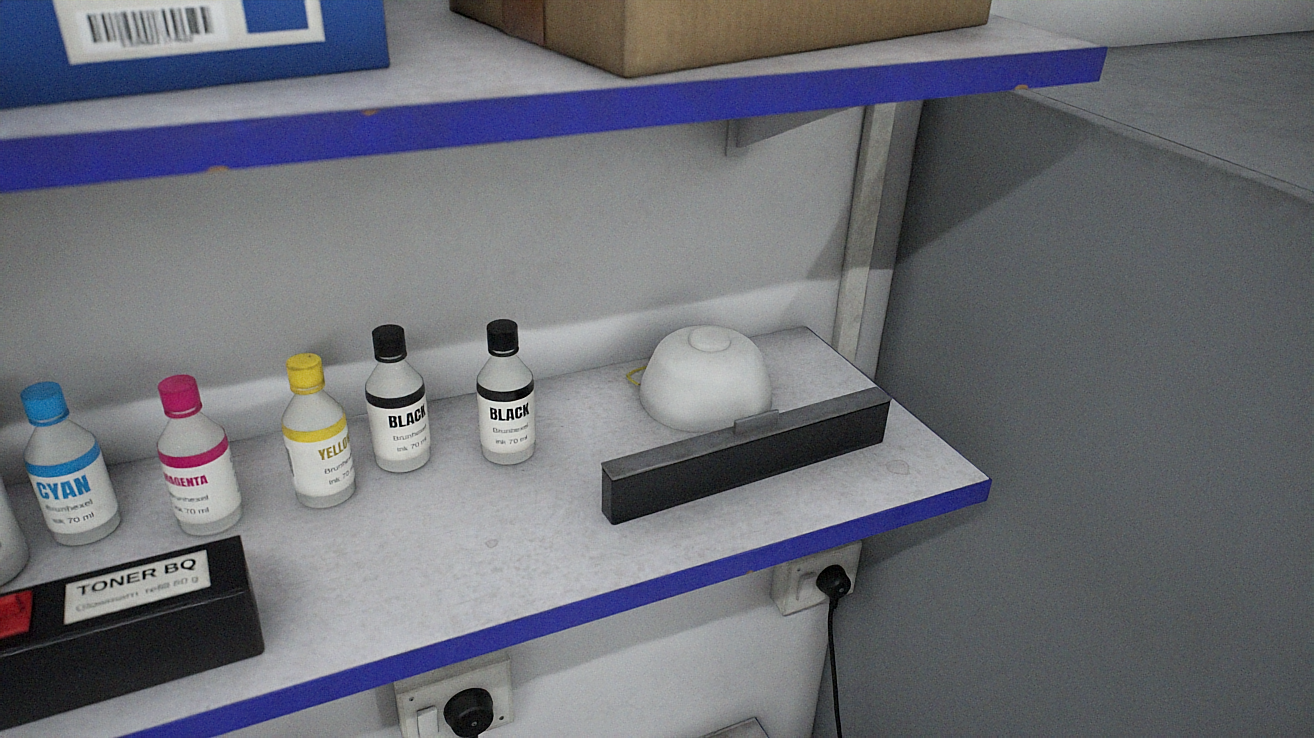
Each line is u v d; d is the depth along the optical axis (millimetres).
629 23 478
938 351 967
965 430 952
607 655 1117
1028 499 890
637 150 818
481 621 627
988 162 856
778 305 968
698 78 501
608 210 834
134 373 729
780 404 865
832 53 561
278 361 773
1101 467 804
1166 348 725
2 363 687
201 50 444
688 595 1126
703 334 841
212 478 667
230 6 443
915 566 1073
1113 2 962
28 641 525
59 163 393
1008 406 891
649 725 1216
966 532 981
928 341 978
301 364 671
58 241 664
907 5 593
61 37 412
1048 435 852
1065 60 595
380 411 727
